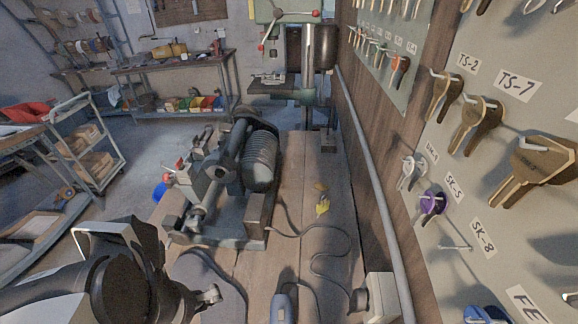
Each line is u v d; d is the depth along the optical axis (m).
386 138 0.393
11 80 2.249
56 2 2.346
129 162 2.296
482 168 0.155
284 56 2.719
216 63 2.289
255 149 0.592
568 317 0.096
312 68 1.075
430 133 0.240
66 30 2.553
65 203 1.533
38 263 1.351
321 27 0.917
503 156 0.134
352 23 0.679
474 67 0.160
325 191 0.676
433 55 0.226
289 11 0.865
